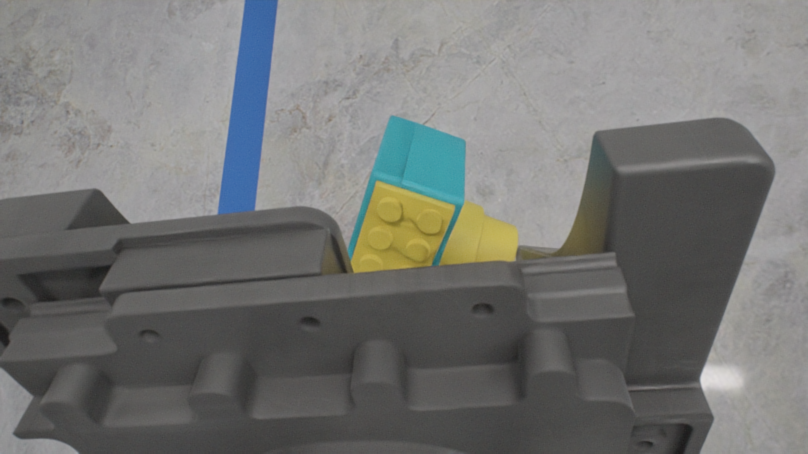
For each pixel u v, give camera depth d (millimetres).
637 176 72
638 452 109
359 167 487
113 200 520
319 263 68
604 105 465
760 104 443
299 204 487
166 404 73
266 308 64
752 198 74
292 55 531
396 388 64
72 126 551
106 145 538
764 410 385
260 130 514
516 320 64
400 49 512
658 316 91
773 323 399
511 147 468
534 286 67
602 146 76
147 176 521
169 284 70
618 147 75
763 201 74
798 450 375
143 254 74
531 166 461
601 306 64
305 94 516
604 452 73
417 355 69
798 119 435
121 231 76
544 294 66
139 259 74
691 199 74
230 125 521
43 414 70
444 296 61
